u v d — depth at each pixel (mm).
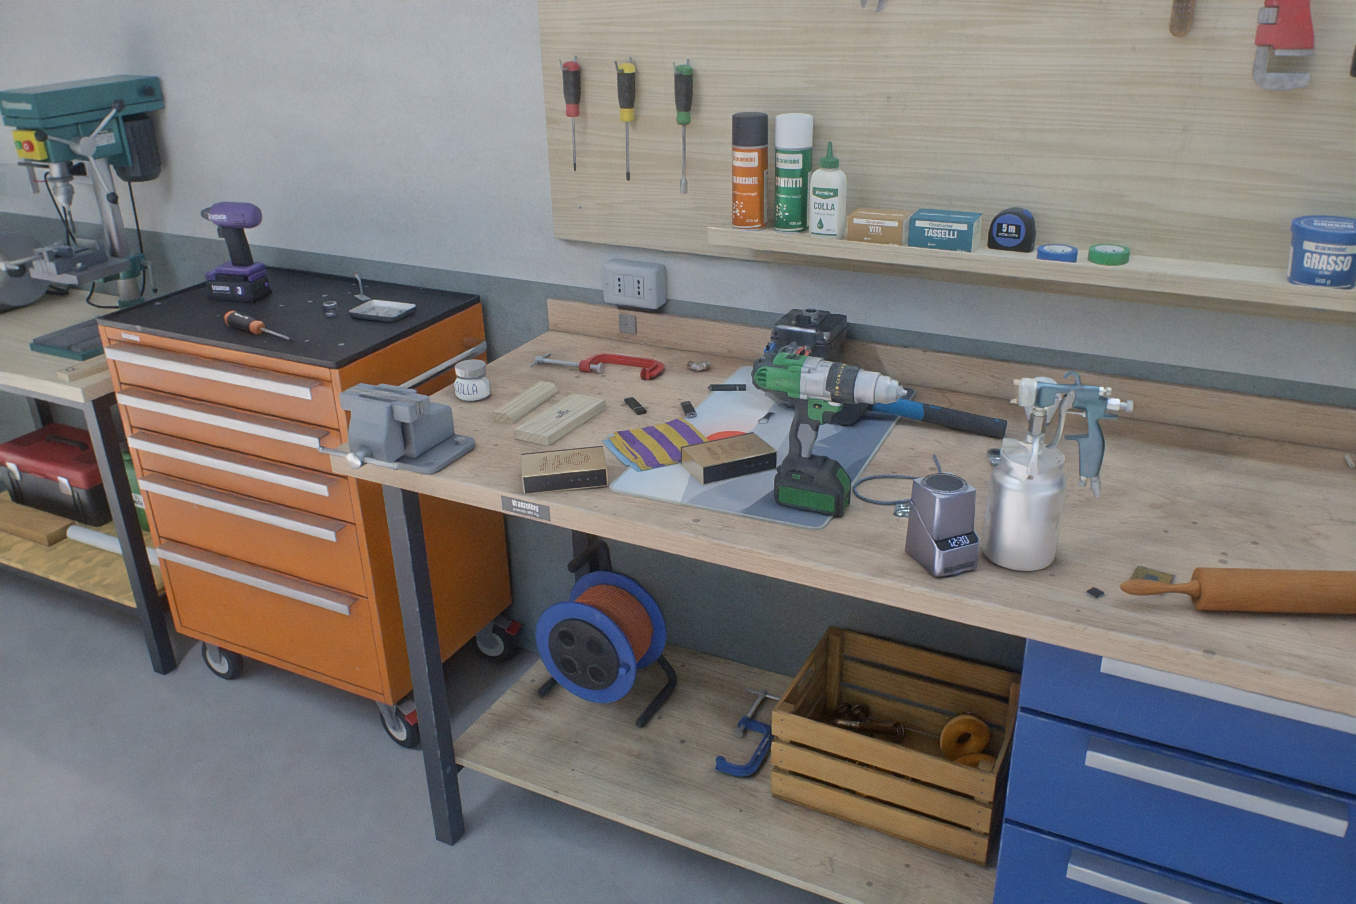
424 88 2353
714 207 2114
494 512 2664
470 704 2686
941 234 1826
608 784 2137
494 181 2364
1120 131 1742
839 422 1910
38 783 2468
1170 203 1750
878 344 2088
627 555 2601
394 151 2455
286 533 2378
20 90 2480
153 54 2674
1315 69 1595
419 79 2350
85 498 3072
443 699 2146
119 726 2641
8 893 2183
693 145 2084
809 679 2148
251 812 2370
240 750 2553
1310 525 1572
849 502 1653
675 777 2151
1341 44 1569
